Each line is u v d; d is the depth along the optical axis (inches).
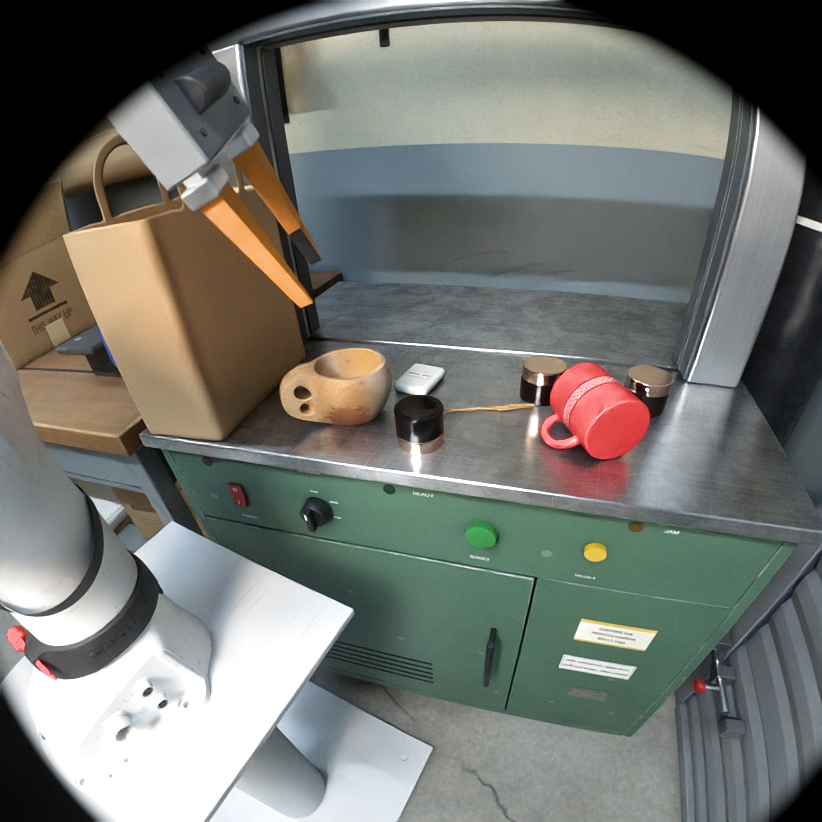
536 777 35.19
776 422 29.17
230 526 26.63
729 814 25.42
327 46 31.45
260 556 28.10
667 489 17.65
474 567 23.19
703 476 18.19
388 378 20.94
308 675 17.36
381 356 21.38
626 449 19.04
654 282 38.39
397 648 31.96
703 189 32.32
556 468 18.92
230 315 20.53
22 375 29.92
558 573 21.77
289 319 25.98
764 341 27.04
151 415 21.17
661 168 32.26
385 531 23.06
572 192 35.36
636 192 34.00
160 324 17.31
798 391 27.35
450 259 41.87
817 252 21.85
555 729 38.30
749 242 18.98
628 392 17.85
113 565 13.10
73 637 12.25
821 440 28.19
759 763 24.24
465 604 25.65
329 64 32.51
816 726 20.07
